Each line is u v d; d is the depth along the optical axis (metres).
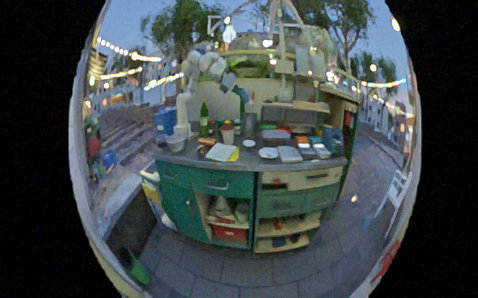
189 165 0.596
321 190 0.581
